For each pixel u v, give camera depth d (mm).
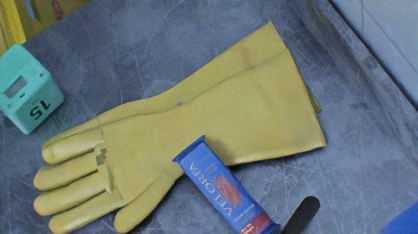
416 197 965
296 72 1018
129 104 1048
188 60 1060
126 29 1086
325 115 1012
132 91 1055
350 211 969
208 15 1077
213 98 1021
